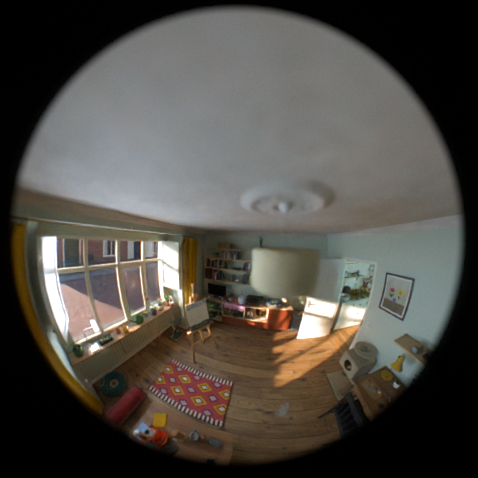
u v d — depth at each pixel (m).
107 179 0.254
